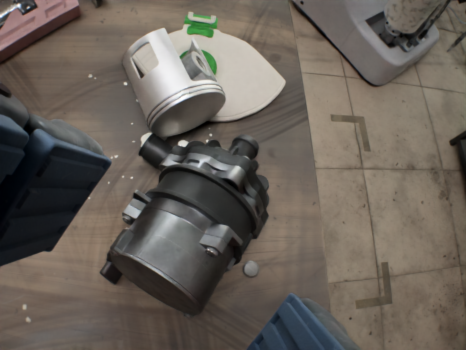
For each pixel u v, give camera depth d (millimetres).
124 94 337
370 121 1434
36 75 327
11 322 256
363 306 1185
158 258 206
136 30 362
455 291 1265
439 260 1294
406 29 1237
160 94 271
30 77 325
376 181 1350
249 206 241
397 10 1195
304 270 314
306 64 1466
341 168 1341
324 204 1281
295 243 320
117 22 362
